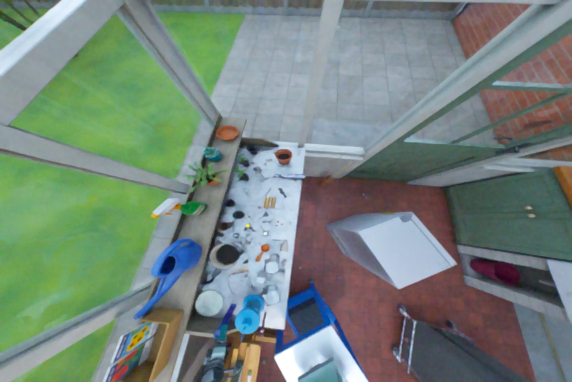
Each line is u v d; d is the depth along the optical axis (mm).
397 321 1504
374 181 2008
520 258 1256
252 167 1134
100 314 476
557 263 1055
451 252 1705
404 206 1890
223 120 882
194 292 593
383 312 1531
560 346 1383
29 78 293
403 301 1559
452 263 931
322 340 904
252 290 867
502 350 1416
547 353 1405
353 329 1489
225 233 977
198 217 692
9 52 285
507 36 465
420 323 1367
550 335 1439
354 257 1400
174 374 861
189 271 618
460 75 589
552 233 1098
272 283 877
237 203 1043
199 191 735
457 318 1503
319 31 475
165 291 520
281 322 814
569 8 372
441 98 658
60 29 321
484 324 1483
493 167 1256
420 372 1158
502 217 1358
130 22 468
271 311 832
